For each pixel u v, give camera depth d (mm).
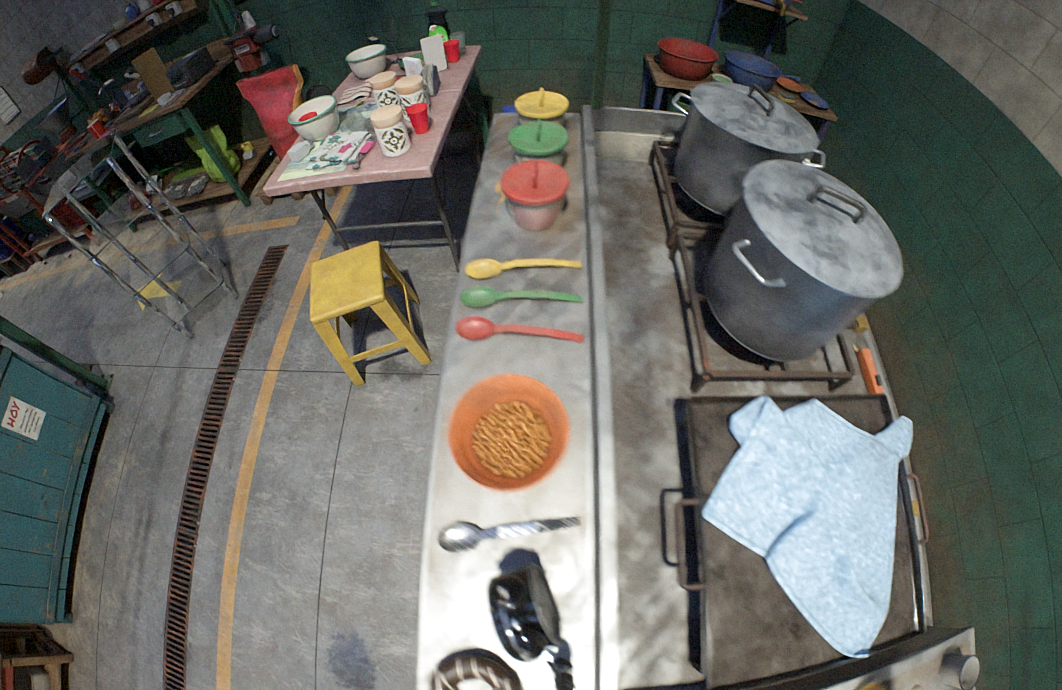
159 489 1238
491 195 735
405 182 2085
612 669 373
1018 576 728
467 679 363
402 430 1436
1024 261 807
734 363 721
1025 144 702
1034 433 775
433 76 1215
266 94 1583
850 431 568
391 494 1326
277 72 1493
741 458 542
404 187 2063
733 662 422
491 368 568
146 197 1033
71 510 1016
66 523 965
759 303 550
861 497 518
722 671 417
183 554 1185
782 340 576
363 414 1458
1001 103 748
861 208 446
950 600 1004
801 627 438
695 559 563
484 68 2000
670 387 696
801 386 702
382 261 1391
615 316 761
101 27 1011
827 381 708
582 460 511
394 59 1490
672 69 1683
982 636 796
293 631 1065
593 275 616
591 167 745
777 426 542
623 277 805
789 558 479
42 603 709
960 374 1138
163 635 954
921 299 1351
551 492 491
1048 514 670
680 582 462
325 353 1575
